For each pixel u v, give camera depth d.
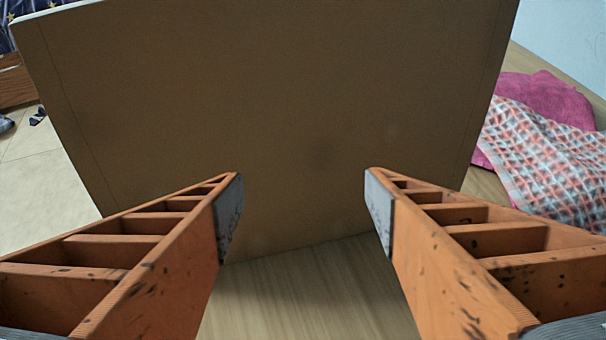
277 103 0.164
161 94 0.145
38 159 1.268
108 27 0.121
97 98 0.137
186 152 0.167
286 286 0.221
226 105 0.157
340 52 0.155
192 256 0.064
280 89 0.160
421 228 0.062
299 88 0.162
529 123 0.302
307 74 0.158
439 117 0.197
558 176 0.261
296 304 0.212
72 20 0.115
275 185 0.197
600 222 0.236
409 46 0.162
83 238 0.057
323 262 0.234
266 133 0.173
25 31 0.111
